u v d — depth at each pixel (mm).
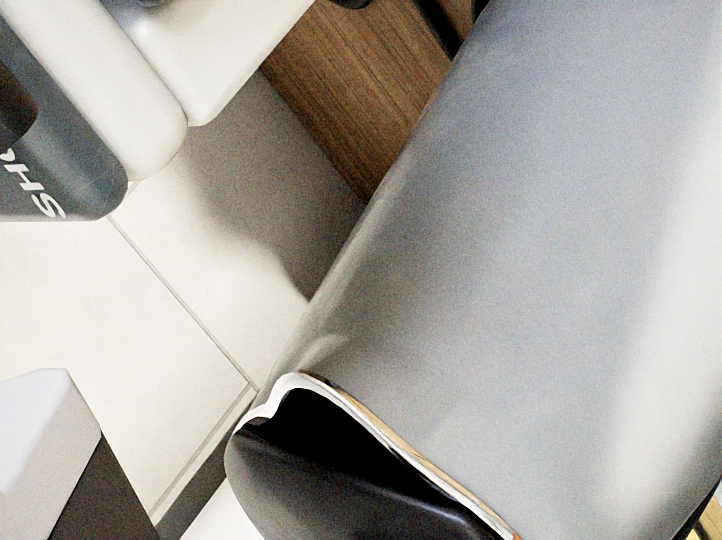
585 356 526
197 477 813
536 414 518
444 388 517
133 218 795
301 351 549
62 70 358
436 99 602
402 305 532
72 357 776
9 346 758
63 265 774
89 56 359
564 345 526
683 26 566
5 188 377
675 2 571
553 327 527
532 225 538
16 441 126
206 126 819
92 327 782
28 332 764
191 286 813
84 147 361
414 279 536
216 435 819
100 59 361
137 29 369
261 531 589
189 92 375
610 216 540
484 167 553
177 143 374
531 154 550
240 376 827
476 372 520
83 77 360
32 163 361
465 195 549
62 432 129
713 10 568
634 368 531
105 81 362
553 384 522
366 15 760
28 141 356
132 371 794
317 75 814
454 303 529
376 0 748
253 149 834
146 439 797
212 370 818
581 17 577
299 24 793
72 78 359
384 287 540
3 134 319
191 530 748
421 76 769
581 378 524
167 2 372
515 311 527
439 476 508
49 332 770
